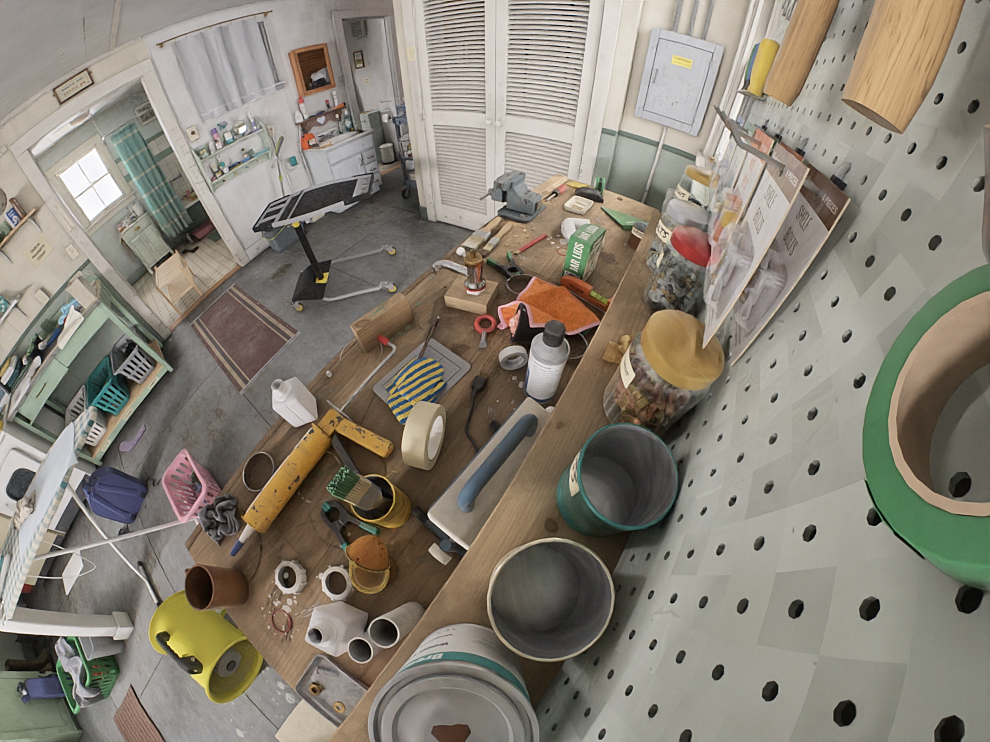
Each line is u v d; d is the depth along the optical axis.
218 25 0.852
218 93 1.232
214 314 2.064
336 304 2.041
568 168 1.660
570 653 0.131
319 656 0.337
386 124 3.310
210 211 1.838
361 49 2.392
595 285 0.796
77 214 1.418
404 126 3.167
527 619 0.194
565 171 1.690
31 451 0.629
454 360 0.655
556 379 0.536
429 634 0.189
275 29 1.231
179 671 0.702
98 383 1.397
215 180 1.667
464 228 2.544
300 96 1.885
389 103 2.986
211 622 0.729
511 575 0.213
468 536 0.296
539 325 0.620
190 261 2.676
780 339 0.127
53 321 0.880
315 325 1.936
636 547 0.195
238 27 0.961
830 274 0.090
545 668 0.174
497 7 0.955
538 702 0.152
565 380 0.632
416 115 1.777
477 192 2.175
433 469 0.533
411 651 0.181
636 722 0.071
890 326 0.050
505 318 0.708
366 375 0.638
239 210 2.104
